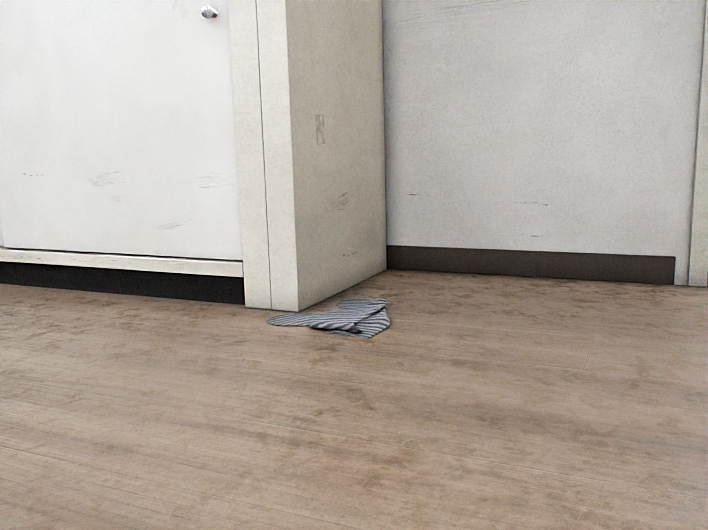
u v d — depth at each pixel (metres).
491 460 0.646
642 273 1.409
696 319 1.123
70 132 1.409
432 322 1.149
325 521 0.549
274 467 0.644
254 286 1.273
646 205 1.386
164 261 1.353
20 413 0.795
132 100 1.327
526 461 0.642
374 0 1.490
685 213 1.359
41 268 1.532
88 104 1.375
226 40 1.215
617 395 0.800
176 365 0.956
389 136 1.591
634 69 1.351
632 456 0.646
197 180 1.296
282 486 0.607
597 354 0.955
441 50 1.504
